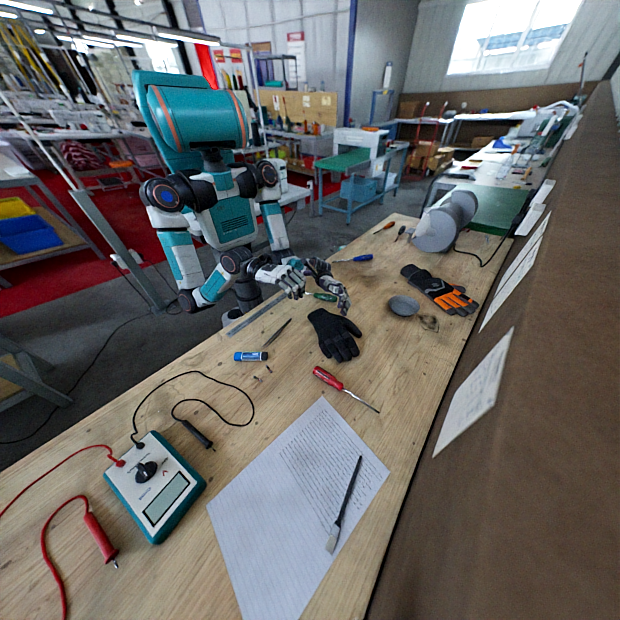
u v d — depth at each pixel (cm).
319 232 326.4
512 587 16.1
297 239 310.4
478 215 142.4
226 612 36.8
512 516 18.3
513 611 15.5
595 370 27.4
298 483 46.6
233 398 59.1
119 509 45.0
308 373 64.1
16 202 281.6
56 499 46.6
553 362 28.0
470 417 31.1
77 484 48.0
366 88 596.2
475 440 26.3
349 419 55.2
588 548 17.5
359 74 559.5
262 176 91.8
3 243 223.6
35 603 38.6
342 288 65.8
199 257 273.4
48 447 52.8
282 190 209.7
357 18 497.3
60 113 365.0
